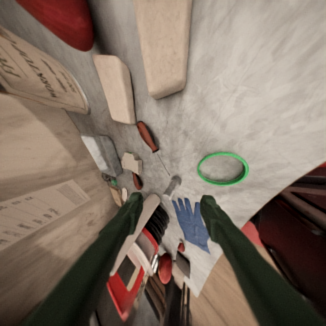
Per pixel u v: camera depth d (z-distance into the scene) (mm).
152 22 98
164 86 111
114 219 70
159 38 98
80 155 357
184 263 343
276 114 95
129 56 140
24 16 210
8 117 261
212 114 115
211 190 165
